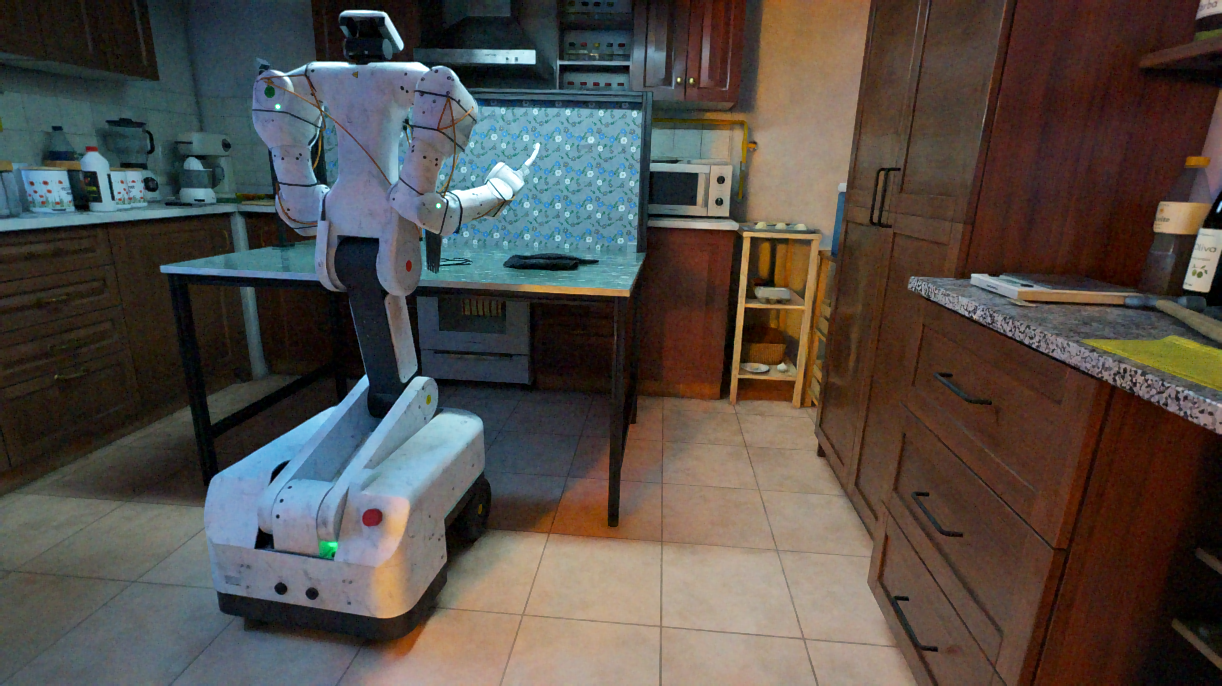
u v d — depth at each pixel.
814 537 1.853
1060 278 1.148
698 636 1.439
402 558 1.305
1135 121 1.203
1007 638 0.915
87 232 2.126
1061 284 1.077
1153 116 1.198
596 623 1.470
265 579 1.348
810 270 2.712
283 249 2.209
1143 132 1.207
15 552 1.663
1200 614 0.826
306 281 1.761
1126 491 0.787
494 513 1.927
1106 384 0.756
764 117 3.094
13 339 1.899
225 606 1.395
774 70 3.031
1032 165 1.240
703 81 2.772
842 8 2.932
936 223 1.413
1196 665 0.848
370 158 1.435
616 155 2.396
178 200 2.953
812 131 3.093
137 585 1.550
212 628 1.415
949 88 1.399
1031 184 1.250
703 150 3.154
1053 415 0.847
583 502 2.008
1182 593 0.820
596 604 1.535
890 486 1.387
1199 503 0.784
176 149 3.173
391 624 1.330
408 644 1.387
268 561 1.334
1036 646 0.865
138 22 2.563
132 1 2.533
